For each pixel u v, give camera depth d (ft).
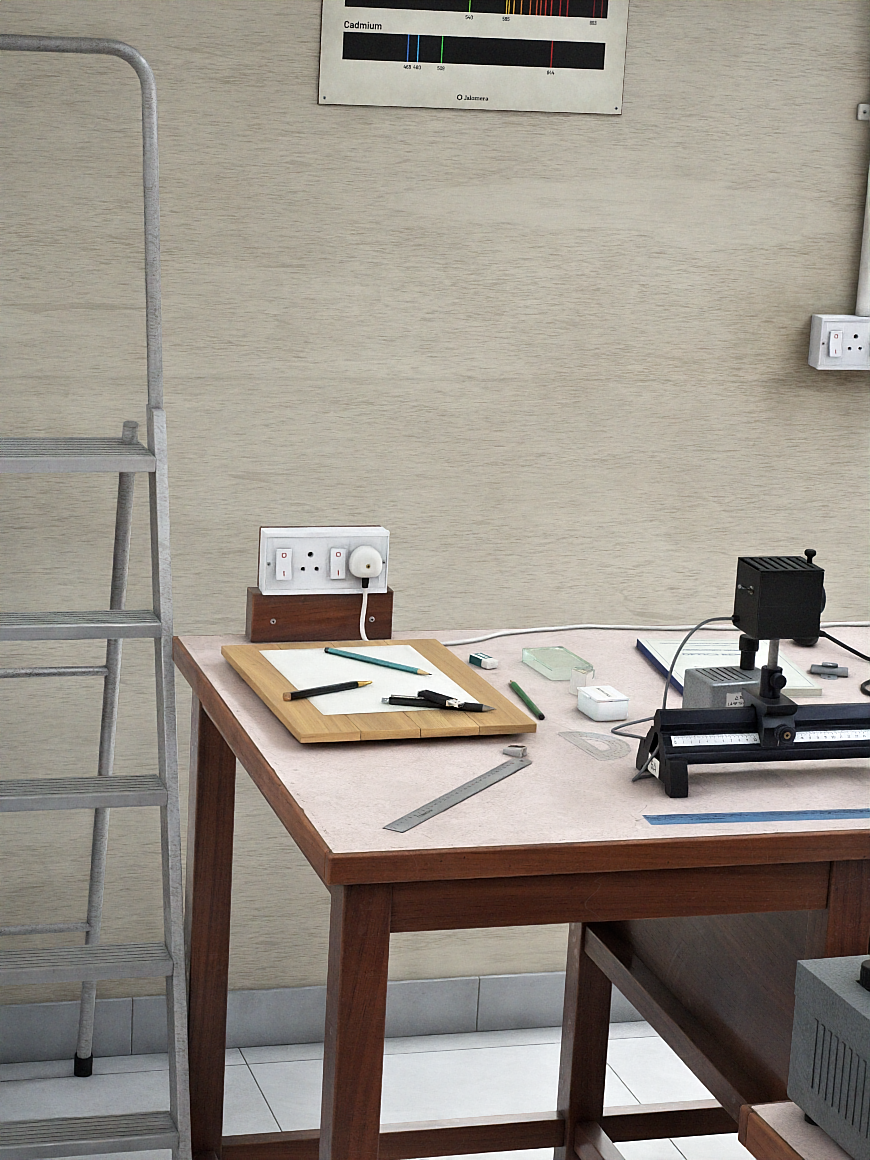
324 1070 9.715
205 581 14.029
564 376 14.315
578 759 10.509
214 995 12.208
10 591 13.751
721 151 14.258
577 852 9.532
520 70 13.833
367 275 13.878
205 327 13.705
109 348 13.592
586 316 14.268
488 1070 14.574
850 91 14.381
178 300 13.632
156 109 12.173
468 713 10.773
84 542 13.798
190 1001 12.183
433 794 9.984
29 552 13.729
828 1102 7.163
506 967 15.064
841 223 14.550
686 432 14.590
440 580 14.396
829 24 14.257
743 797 10.149
